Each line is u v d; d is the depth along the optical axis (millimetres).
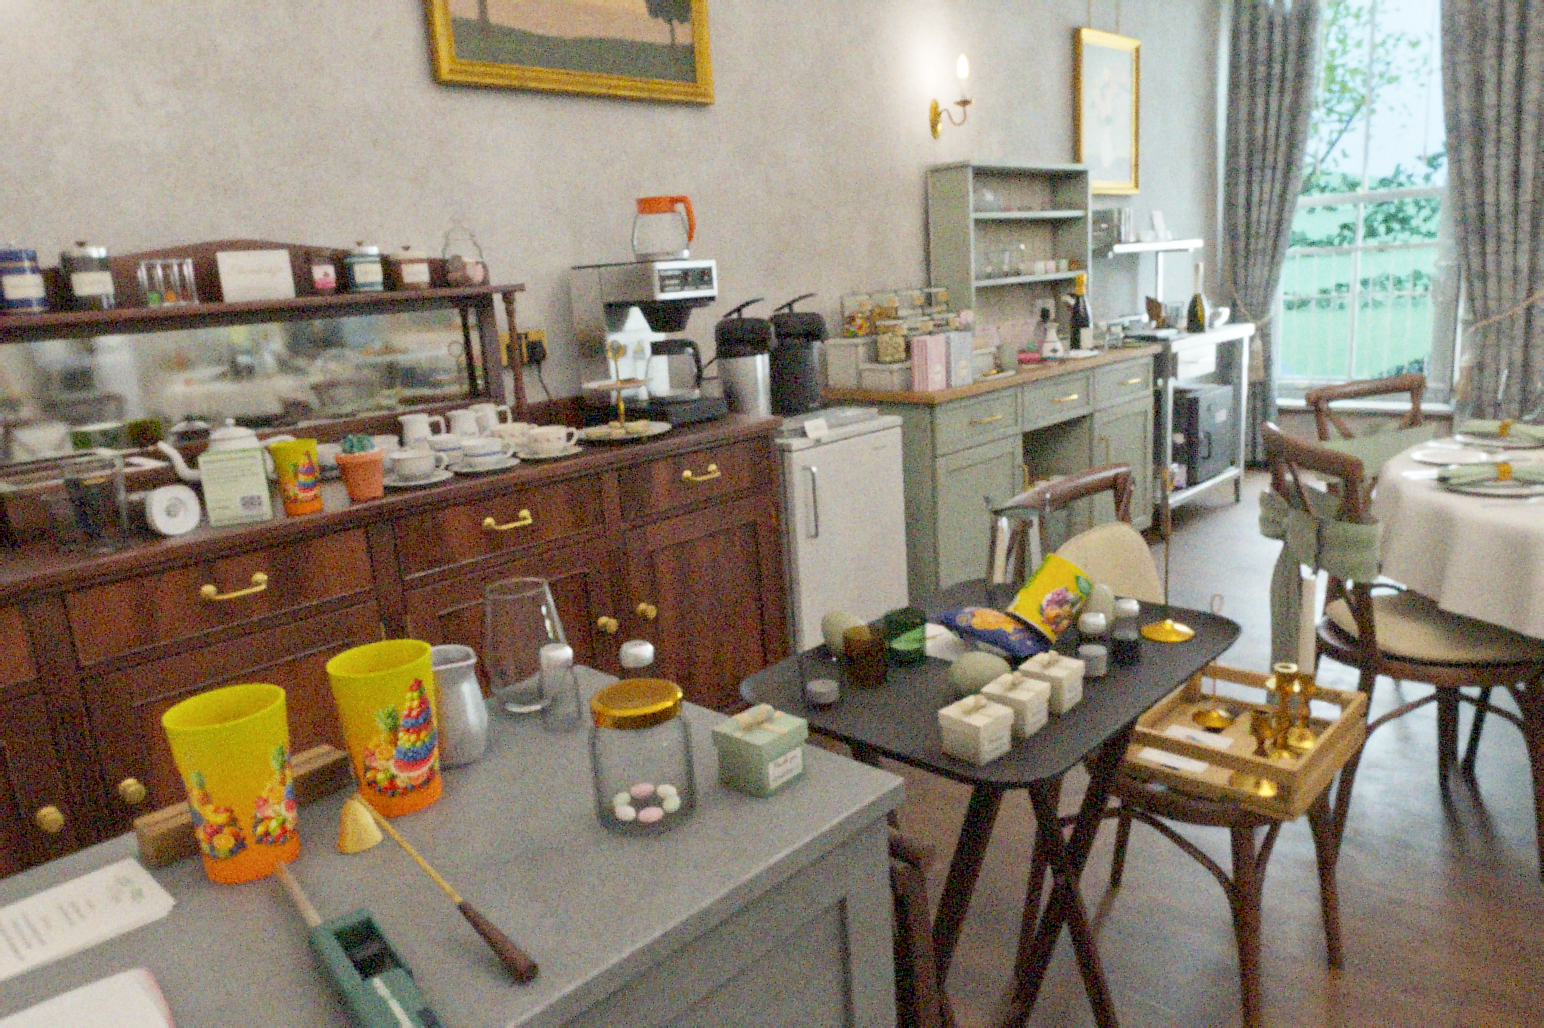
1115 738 1465
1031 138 4514
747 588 2767
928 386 3371
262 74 2285
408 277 2400
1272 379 5974
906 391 3438
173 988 655
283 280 2214
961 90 3899
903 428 3441
